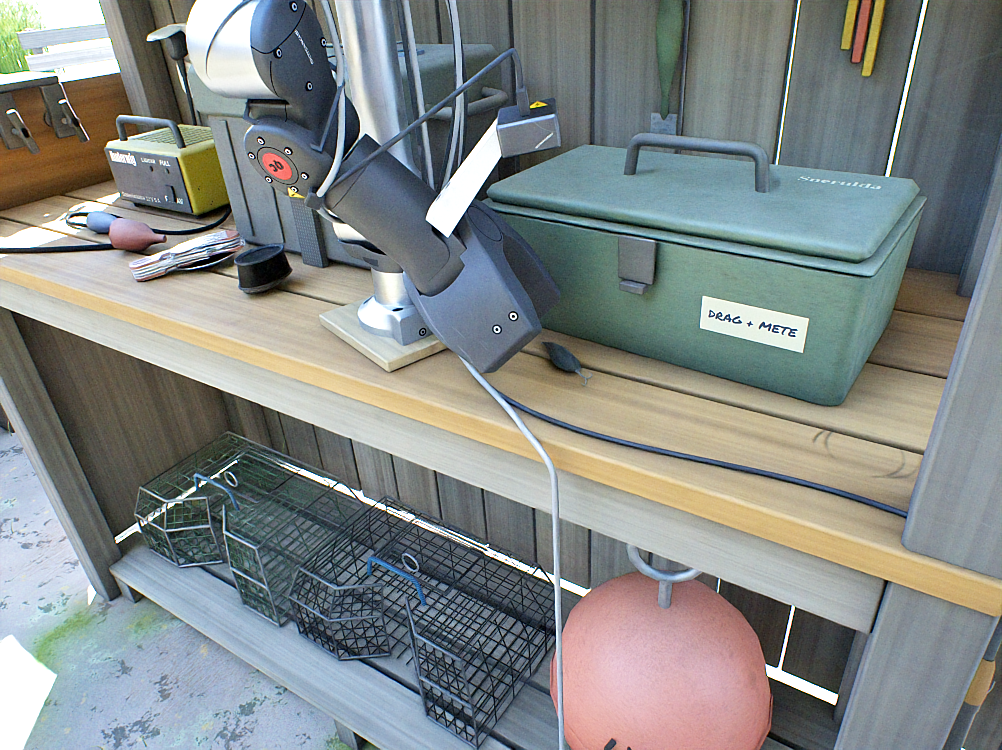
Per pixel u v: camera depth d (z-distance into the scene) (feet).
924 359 2.048
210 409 5.396
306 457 5.622
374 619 4.300
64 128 4.022
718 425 1.825
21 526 5.634
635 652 2.899
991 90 2.252
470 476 2.160
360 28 1.878
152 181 3.591
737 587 3.795
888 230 1.773
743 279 1.832
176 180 3.475
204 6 1.514
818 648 3.686
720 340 1.960
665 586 2.925
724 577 1.790
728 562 1.760
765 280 1.797
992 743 3.376
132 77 4.256
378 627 4.246
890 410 1.840
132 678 4.354
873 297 1.746
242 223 3.131
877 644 1.571
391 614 4.325
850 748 1.759
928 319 2.253
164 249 3.243
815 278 1.718
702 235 1.884
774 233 1.764
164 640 4.589
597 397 1.971
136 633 4.651
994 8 2.158
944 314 2.284
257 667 4.105
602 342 2.218
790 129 2.622
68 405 4.472
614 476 1.745
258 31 1.458
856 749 1.749
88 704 4.216
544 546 4.520
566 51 2.947
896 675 1.581
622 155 2.455
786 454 1.708
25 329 4.154
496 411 1.940
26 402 4.112
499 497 4.538
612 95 2.927
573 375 2.080
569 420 1.883
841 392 1.838
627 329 2.135
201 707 4.155
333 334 2.400
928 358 2.051
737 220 1.829
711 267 1.870
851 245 1.667
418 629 4.217
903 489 1.578
